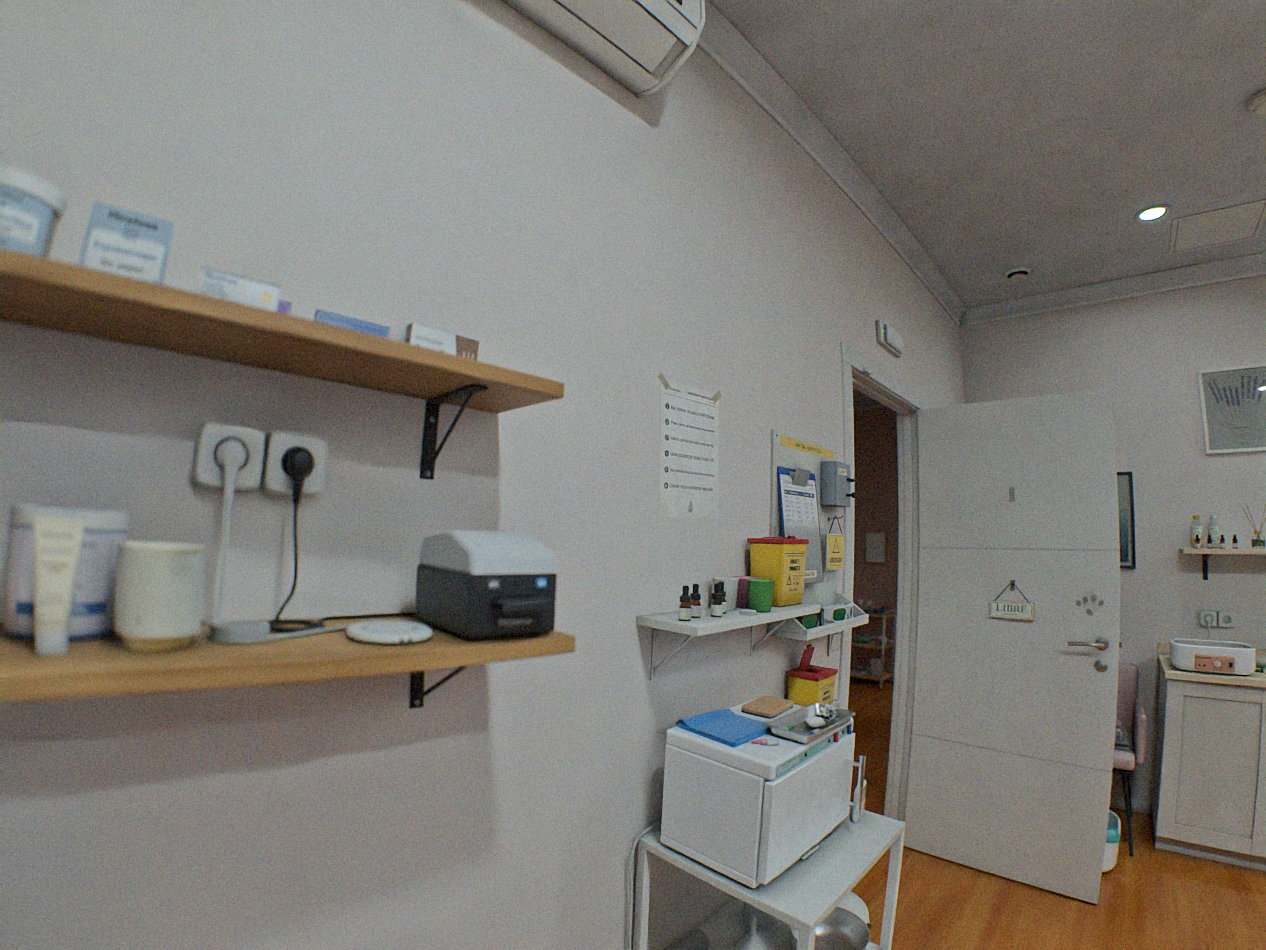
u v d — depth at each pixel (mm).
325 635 593
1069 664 1881
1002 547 2130
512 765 887
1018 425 2130
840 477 1670
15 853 433
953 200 2147
